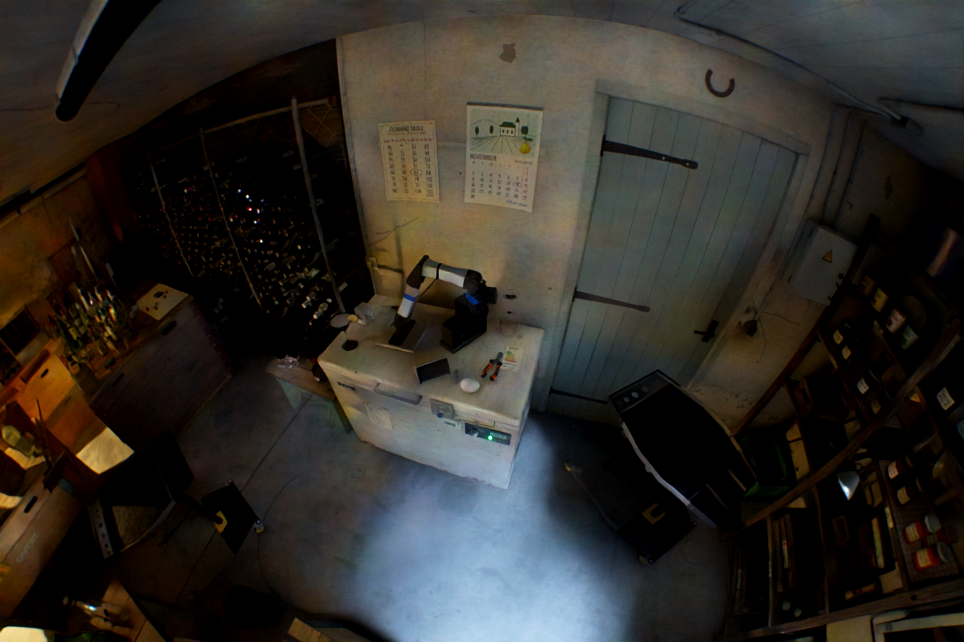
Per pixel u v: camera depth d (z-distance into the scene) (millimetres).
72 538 730
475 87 1138
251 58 1023
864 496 746
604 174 1220
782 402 1584
